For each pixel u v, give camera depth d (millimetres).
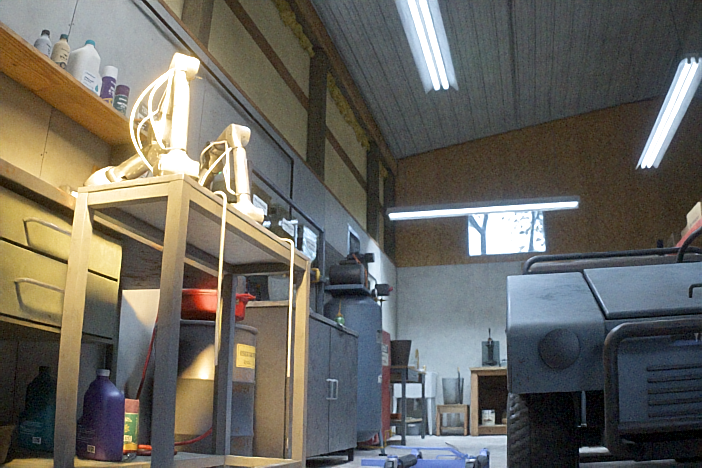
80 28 2492
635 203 8437
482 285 8794
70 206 1544
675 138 8482
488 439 6840
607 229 8469
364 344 4792
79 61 2281
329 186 6644
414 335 8888
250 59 4725
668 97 5195
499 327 8572
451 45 6884
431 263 9090
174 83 1721
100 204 1434
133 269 2249
